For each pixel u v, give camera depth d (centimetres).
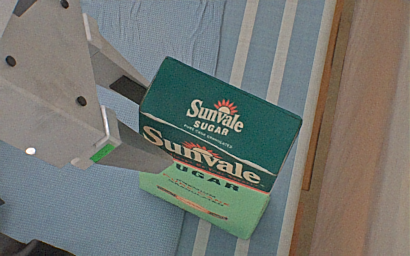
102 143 57.3
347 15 177.8
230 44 80.8
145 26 81.1
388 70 99.8
